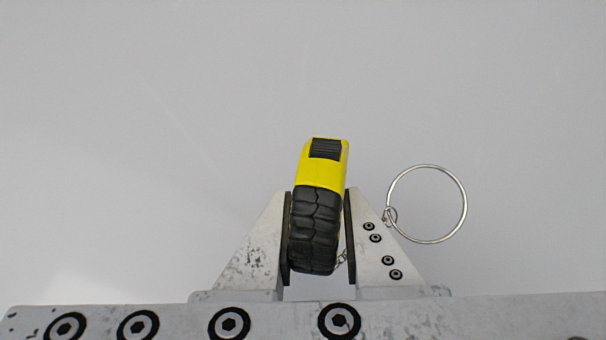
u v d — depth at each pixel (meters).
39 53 0.287
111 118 0.270
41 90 0.276
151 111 0.272
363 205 0.135
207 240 0.244
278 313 0.080
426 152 0.266
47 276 0.235
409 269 0.112
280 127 0.270
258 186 0.256
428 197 0.256
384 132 0.270
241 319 0.079
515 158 0.266
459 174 0.261
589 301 0.077
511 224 0.251
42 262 0.238
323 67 0.286
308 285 0.236
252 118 0.272
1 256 0.238
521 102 0.280
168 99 0.276
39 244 0.241
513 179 0.261
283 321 0.079
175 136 0.267
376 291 0.105
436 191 0.257
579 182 0.261
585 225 0.251
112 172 0.257
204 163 0.261
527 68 0.289
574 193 0.258
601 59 0.293
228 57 0.288
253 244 0.124
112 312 0.083
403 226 0.249
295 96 0.278
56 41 0.290
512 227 0.250
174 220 0.248
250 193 0.254
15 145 0.262
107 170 0.258
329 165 0.119
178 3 0.303
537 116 0.276
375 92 0.280
